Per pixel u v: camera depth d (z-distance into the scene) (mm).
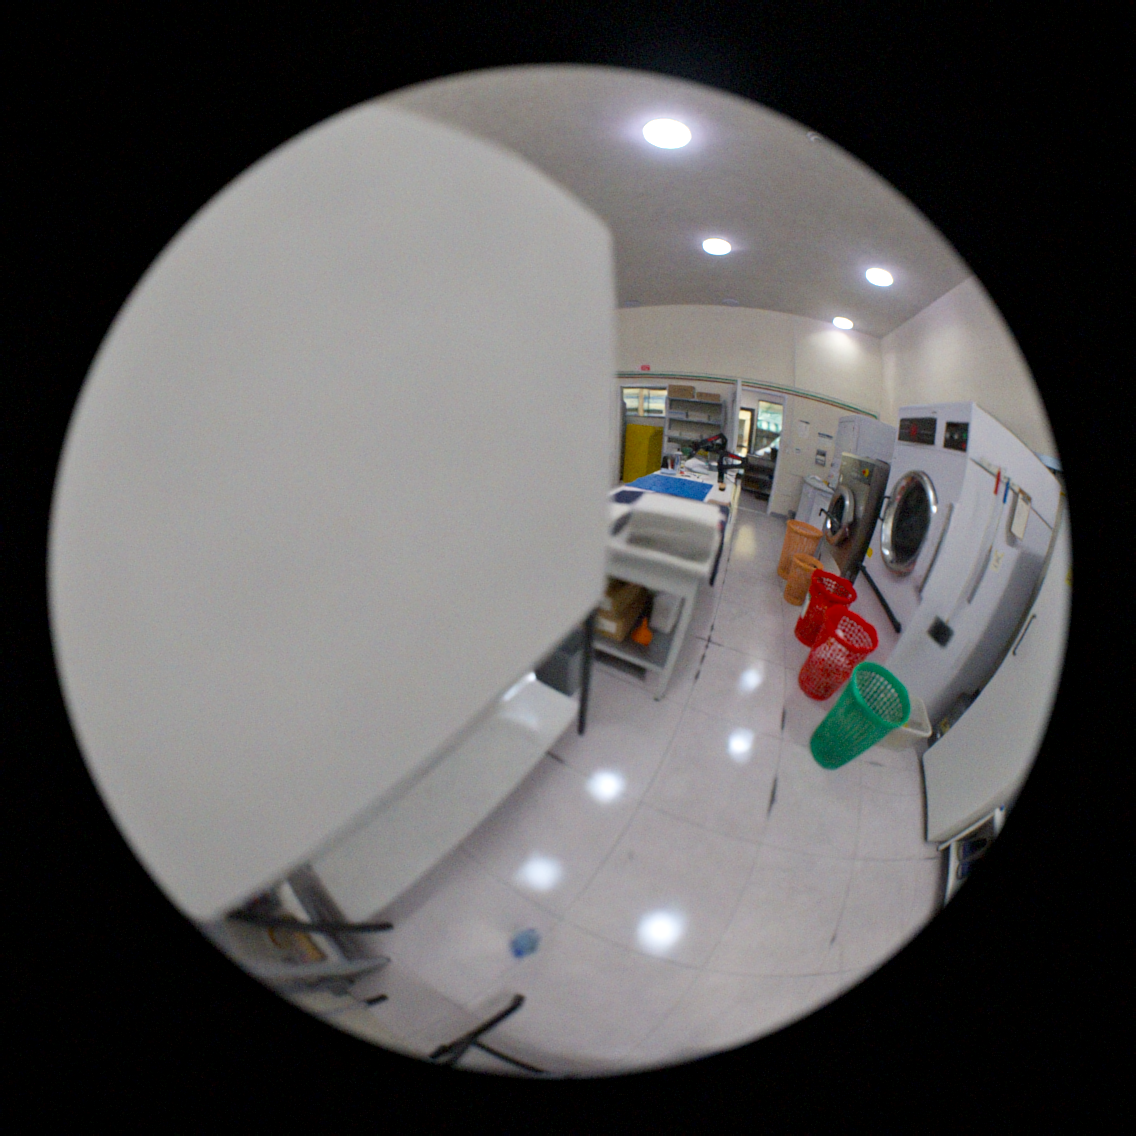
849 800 604
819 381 2721
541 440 427
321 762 227
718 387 3855
